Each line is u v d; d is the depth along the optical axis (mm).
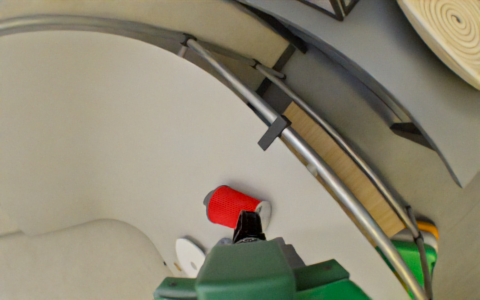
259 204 333
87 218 677
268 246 72
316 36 208
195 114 451
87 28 283
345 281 59
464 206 458
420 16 73
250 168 391
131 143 528
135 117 473
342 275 66
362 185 569
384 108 727
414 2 102
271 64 948
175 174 561
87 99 361
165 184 603
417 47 131
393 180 736
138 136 516
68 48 231
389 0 133
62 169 417
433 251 429
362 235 264
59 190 448
